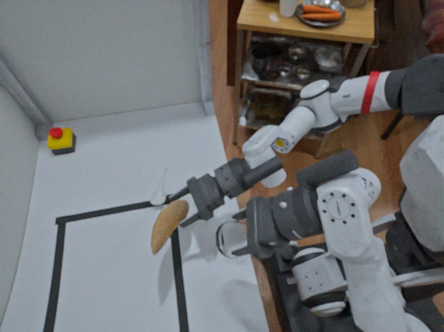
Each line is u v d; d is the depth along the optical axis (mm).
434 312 1370
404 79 674
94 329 782
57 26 878
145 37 950
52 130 1034
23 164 980
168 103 1187
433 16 1541
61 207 966
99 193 990
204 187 779
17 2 819
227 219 933
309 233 524
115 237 909
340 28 1317
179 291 824
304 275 1037
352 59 2527
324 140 1841
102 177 1023
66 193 992
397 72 714
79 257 880
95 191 995
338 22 1307
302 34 1332
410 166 650
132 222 934
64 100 1086
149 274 850
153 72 1059
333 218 467
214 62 2543
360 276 486
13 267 857
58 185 1009
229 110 2252
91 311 804
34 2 823
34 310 811
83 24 885
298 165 1980
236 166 751
